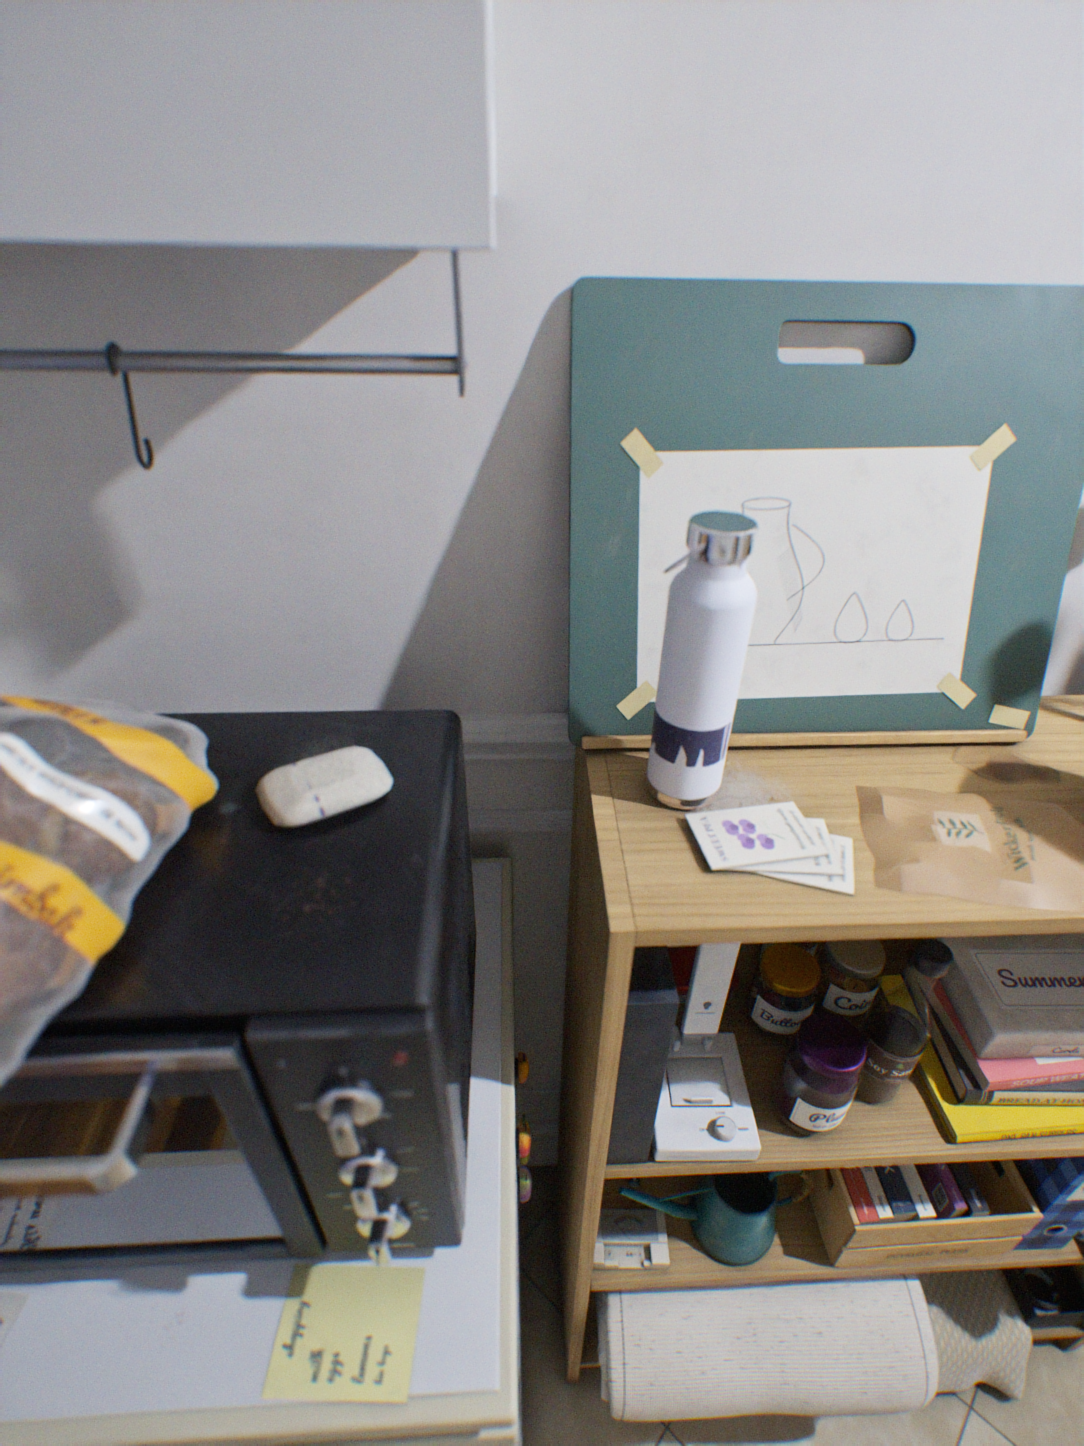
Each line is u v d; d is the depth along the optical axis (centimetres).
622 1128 69.4
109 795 40.1
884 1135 76.6
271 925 41.4
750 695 67.2
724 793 63.3
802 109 51.7
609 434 59.9
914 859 55.5
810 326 59.8
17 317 56.6
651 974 59.9
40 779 38.1
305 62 34.4
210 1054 36.4
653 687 66.4
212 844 46.4
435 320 58.2
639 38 49.1
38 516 65.6
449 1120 44.9
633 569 63.3
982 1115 76.8
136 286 55.9
